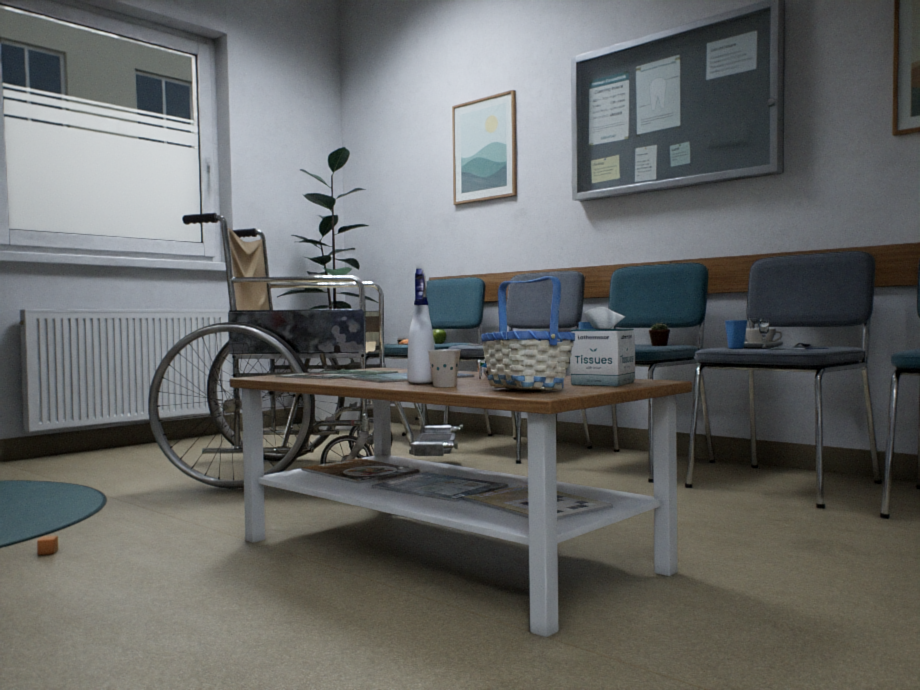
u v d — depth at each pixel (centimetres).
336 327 288.6
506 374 160.9
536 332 156.5
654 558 186.0
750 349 265.6
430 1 440.4
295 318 289.1
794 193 309.8
